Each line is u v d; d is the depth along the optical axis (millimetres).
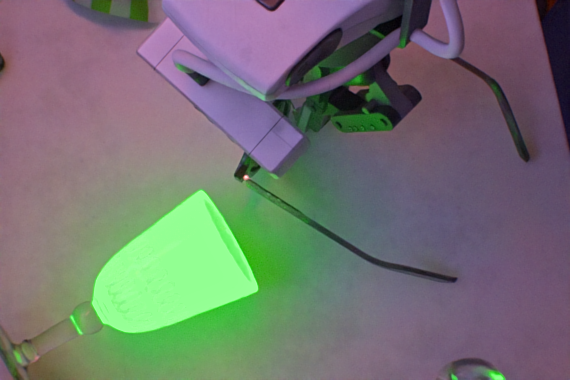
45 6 677
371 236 632
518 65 668
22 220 632
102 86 660
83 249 627
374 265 627
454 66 668
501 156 649
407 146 650
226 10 431
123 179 641
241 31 430
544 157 649
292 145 487
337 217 636
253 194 639
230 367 607
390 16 460
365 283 623
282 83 435
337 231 633
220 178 642
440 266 627
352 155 648
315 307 619
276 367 607
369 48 503
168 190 640
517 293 623
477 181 644
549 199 641
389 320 617
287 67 427
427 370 608
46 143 648
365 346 612
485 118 657
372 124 559
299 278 624
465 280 625
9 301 617
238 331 614
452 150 650
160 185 640
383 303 620
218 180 642
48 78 661
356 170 645
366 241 631
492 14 679
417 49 671
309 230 633
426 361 610
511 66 668
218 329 614
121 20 674
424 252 630
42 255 626
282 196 639
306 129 635
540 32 676
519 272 627
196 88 495
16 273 622
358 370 608
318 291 622
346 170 645
